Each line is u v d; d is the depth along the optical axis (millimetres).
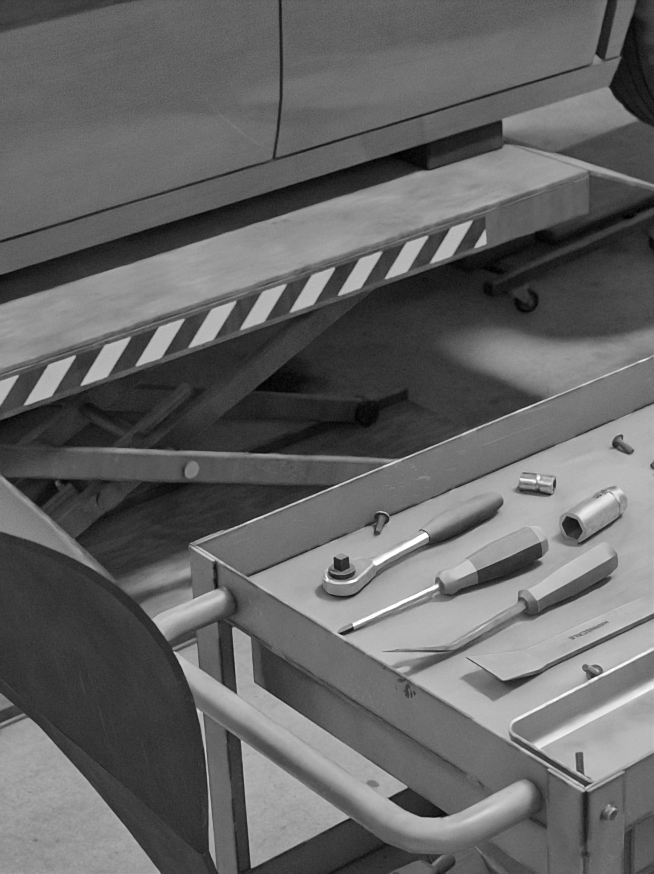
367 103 3179
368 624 1698
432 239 3202
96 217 2965
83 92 2838
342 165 3243
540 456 1945
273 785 2873
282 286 3048
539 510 1854
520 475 1882
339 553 1803
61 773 2921
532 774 1447
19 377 2814
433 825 1408
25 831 2807
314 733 2978
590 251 4344
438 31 3199
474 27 3243
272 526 1772
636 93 3660
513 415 1913
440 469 1876
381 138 3254
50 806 2854
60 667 1432
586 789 1405
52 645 1428
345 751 2936
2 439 3861
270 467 3225
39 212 2887
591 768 1505
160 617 1661
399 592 1741
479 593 1733
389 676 1551
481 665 1607
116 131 2898
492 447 1909
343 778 1459
